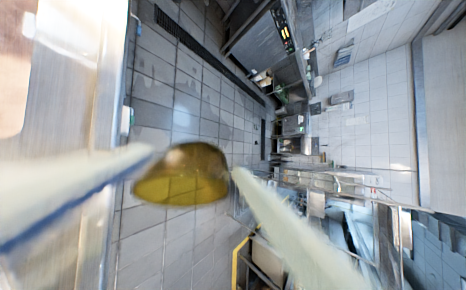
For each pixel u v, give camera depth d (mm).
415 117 1652
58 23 150
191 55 1159
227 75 1580
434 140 1548
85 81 167
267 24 1106
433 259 2593
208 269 1310
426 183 1547
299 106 2499
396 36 1651
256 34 1200
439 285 2458
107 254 174
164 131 962
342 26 1537
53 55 147
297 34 1410
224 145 1526
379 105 1913
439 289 2459
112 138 174
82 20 165
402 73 1766
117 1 179
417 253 3053
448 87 1500
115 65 177
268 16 1042
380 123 1894
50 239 145
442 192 1488
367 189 1582
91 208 158
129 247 788
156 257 912
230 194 1615
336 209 6538
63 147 153
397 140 1763
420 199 1573
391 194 1774
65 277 153
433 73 1582
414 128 1663
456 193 1424
